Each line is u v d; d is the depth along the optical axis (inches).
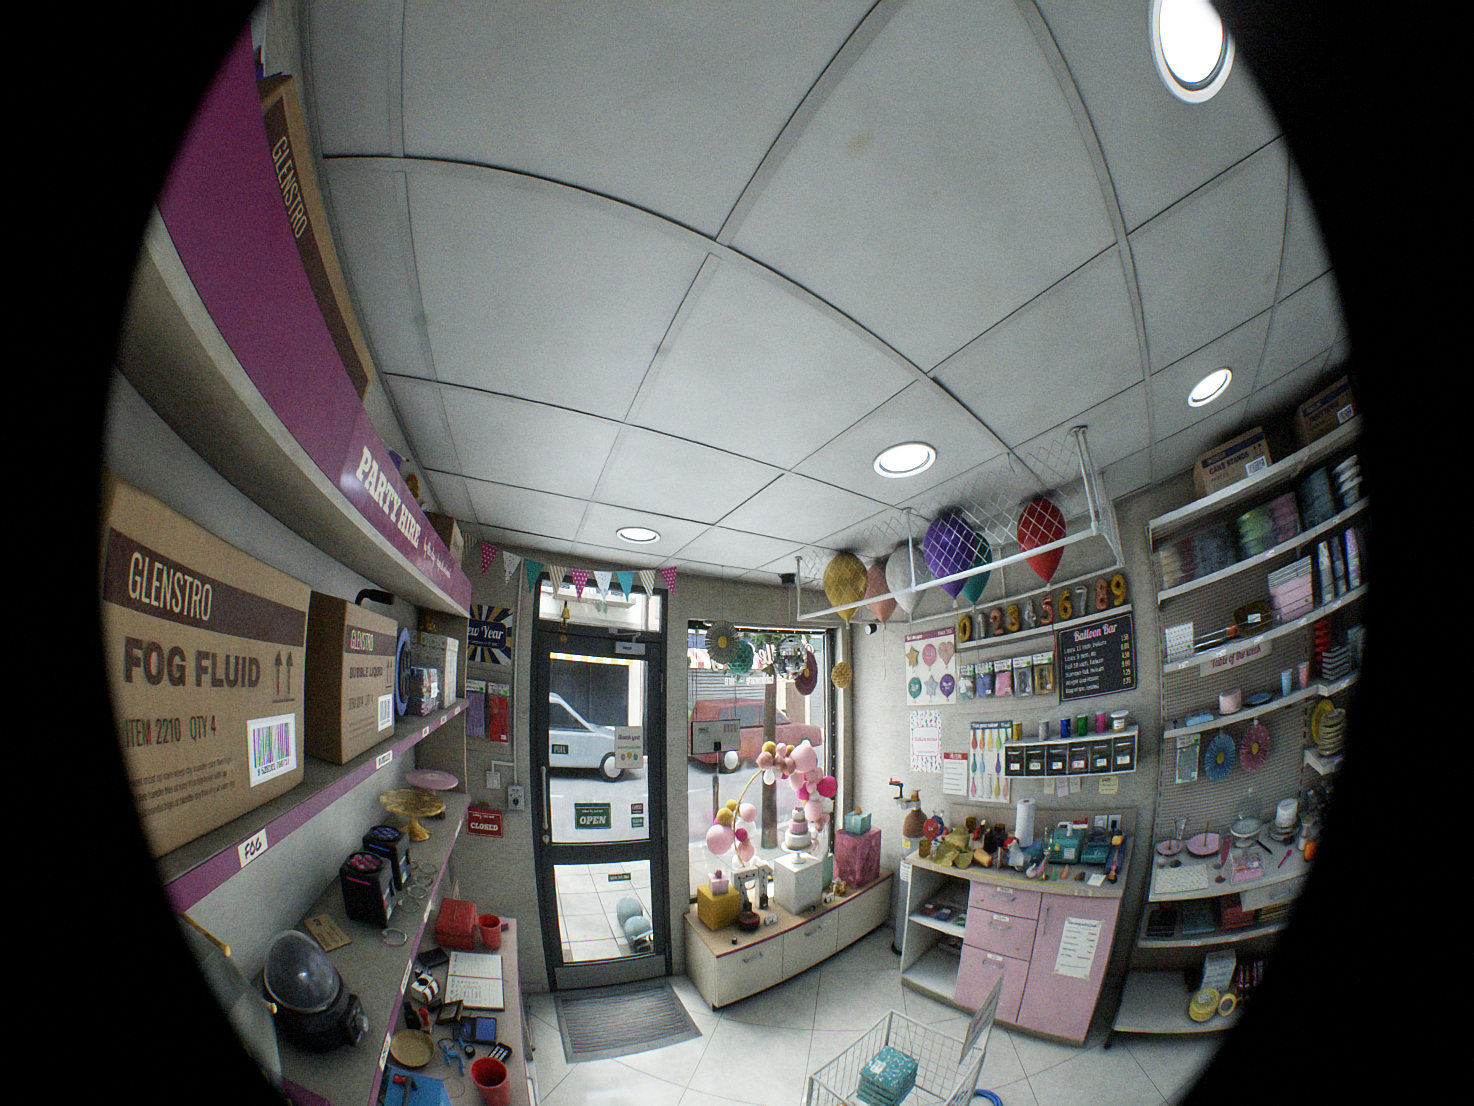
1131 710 49.74
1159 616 46.74
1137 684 49.58
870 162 17.59
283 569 14.61
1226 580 30.82
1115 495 56.34
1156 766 40.66
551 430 43.66
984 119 13.17
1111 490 54.45
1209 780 26.41
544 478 54.99
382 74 7.75
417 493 48.40
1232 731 23.93
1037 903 44.63
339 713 12.74
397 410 35.45
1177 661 34.93
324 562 21.01
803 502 64.46
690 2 10.28
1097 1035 21.00
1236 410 22.28
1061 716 66.05
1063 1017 28.14
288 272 5.57
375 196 13.89
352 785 12.02
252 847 3.26
